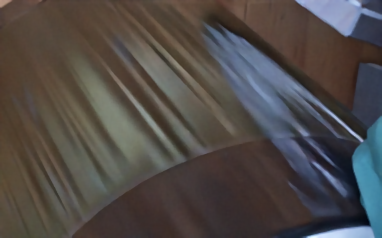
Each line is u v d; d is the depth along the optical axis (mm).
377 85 245
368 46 247
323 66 245
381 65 251
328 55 244
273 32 237
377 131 115
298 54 242
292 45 240
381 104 245
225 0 229
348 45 245
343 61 247
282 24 237
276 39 238
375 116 248
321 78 247
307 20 238
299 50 241
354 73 249
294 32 239
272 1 233
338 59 246
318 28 240
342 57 246
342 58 246
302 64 243
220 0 229
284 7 235
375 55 249
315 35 241
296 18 237
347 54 246
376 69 244
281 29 237
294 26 238
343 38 244
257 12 233
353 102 253
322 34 241
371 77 245
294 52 241
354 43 245
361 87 249
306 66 244
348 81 250
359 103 250
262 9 233
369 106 248
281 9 235
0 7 214
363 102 249
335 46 244
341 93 251
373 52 248
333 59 245
